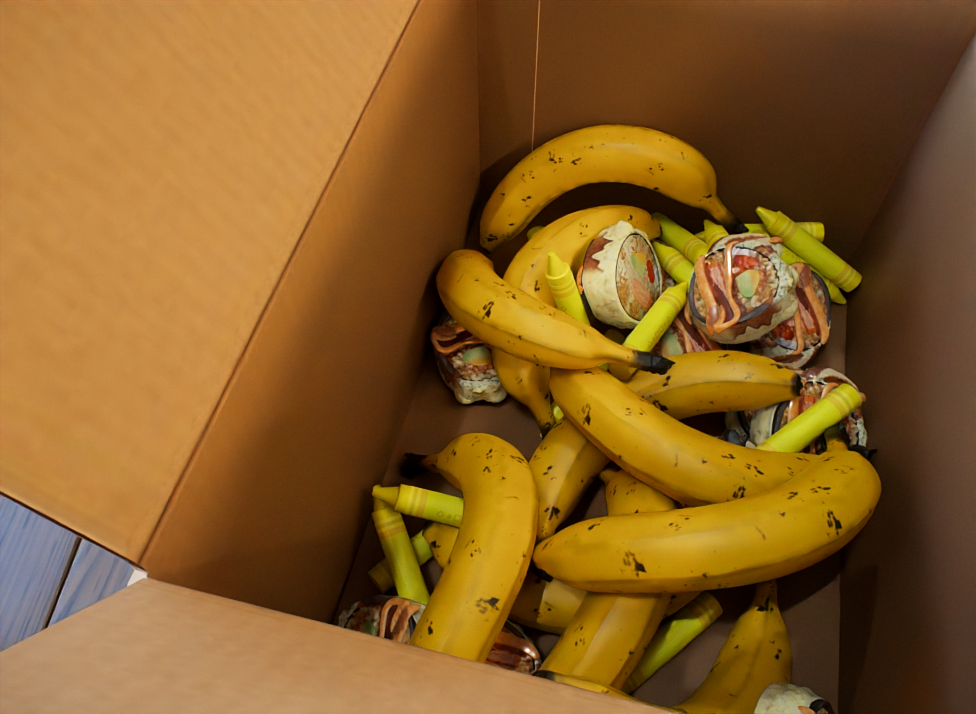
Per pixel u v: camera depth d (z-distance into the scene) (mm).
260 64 288
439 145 454
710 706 371
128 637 194
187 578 259
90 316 226
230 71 276
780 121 491
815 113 481
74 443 218
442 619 344
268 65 291
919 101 459
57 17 229
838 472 359
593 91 505
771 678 393
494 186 586
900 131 477
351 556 448
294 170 295
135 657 185
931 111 462
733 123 500
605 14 461
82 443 220
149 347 239
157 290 244
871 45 439
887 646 371
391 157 375
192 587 264
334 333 348
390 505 426
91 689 169
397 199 397
